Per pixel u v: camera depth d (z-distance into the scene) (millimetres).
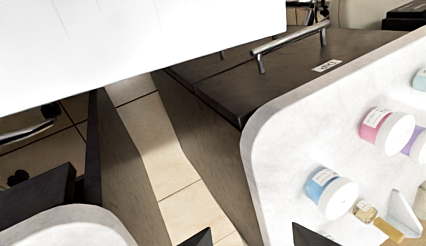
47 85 170
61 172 270
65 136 886
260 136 253
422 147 339
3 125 790
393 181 443
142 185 629
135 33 182
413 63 326
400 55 306
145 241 360
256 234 446
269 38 522
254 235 467
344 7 647
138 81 925
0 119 780
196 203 1290
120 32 177
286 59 388
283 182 299
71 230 201
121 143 618
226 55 494
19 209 231
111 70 184
